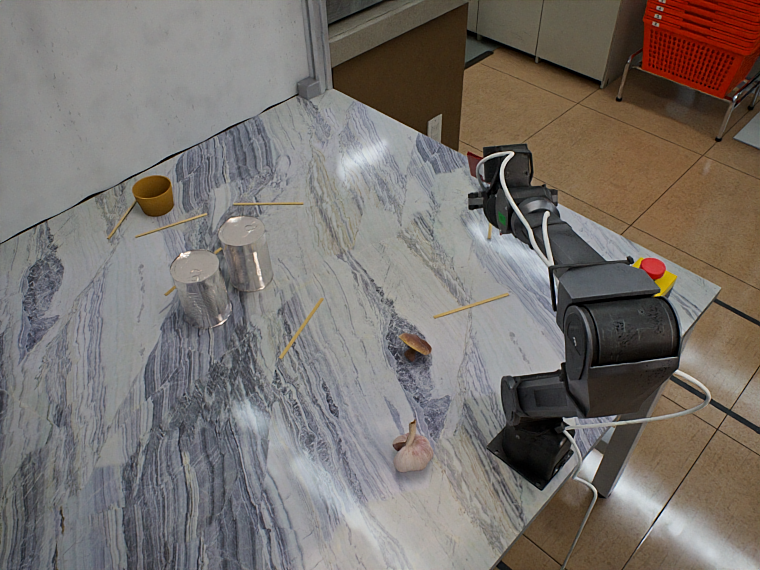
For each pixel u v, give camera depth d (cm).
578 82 309.8
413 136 145.9
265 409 95.8
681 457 170.9
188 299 101.9
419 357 102.3
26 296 112.4
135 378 99.9
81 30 114.3
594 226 123.9
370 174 136.1
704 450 172.2
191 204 129.7
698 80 270.4
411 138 145.4
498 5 318.8
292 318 108.3
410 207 128.4
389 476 88.1
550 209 74.2
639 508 161.2
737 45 248.4
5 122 112.2
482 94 302.5
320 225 124.8
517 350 103.1
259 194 131.7
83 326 107.4
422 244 120.8
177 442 92.0
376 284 113.6
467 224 124.6
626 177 256.8
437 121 223.7
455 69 217.5
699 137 276.3
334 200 130.1
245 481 87.8
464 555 80.5
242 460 90.0
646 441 174.4
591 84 308.4
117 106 126.4
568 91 303.9
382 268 116.4
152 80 129.7
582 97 300.0
